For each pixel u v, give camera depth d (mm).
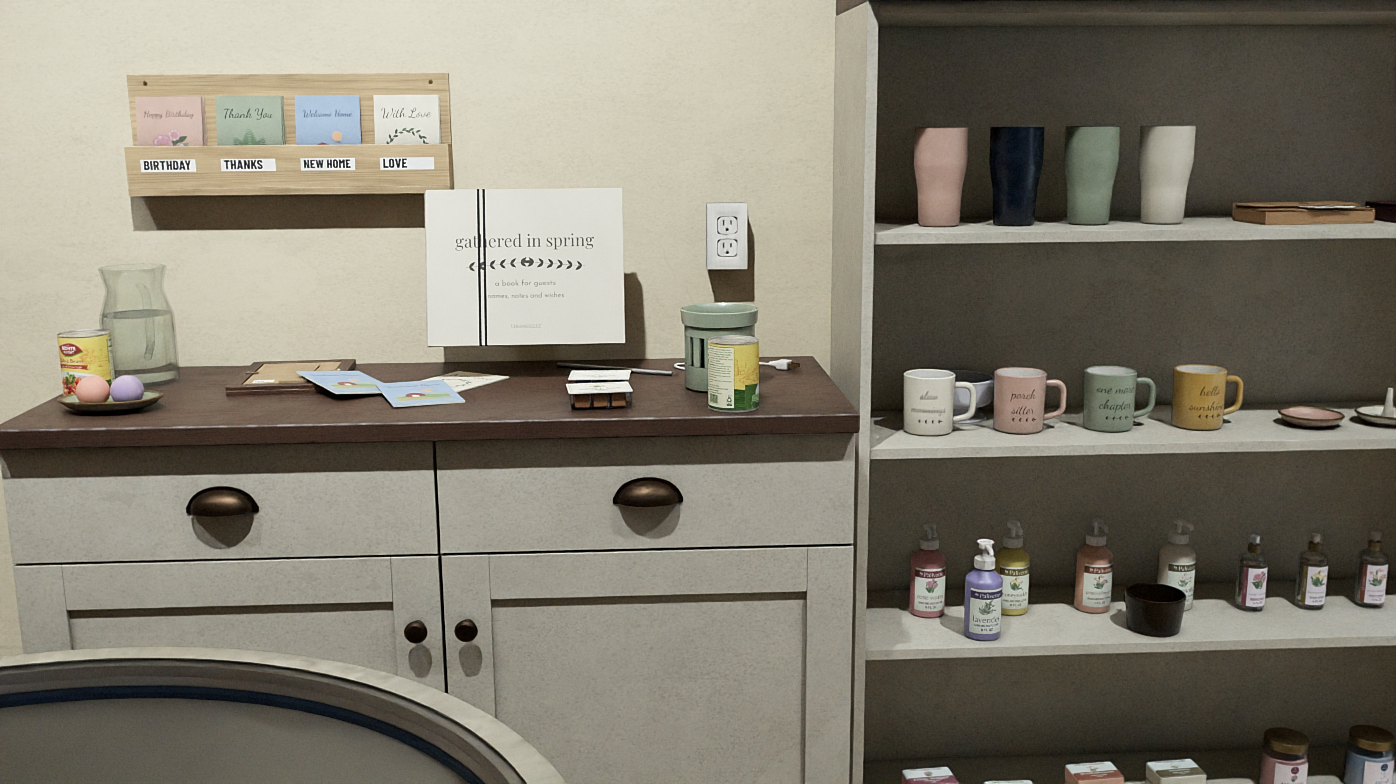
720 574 1992
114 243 2290
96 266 2296
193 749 752
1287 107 2333
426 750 746
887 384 2400
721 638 2022
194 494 1923
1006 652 2217
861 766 2234
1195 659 2545
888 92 2291
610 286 2169
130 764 735
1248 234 2090
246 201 2287
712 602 2009
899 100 2295
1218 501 2480
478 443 1931
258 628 1980
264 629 1981
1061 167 2334
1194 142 2157
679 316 2368
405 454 1929
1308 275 2398
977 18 2093
